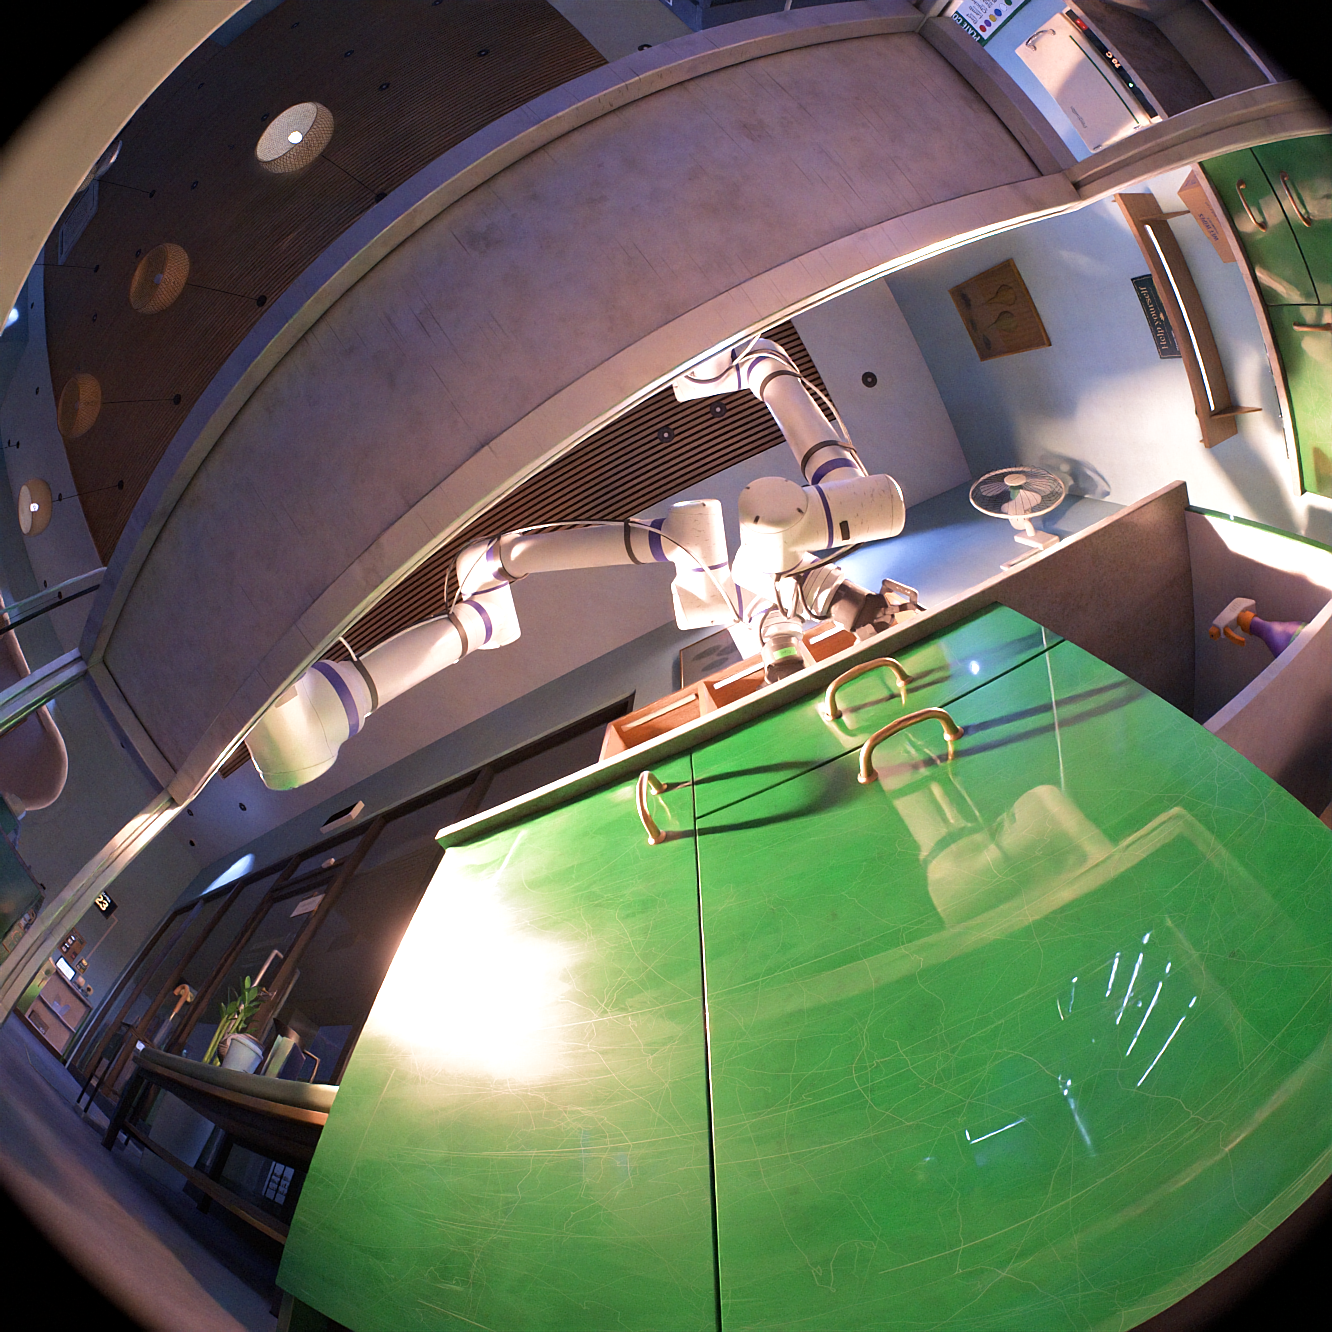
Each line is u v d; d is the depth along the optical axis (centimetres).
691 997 36.3
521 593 330.1
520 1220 21.4
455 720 364.6
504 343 38.3
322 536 44.1
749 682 158.1
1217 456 104.6
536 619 336.9
